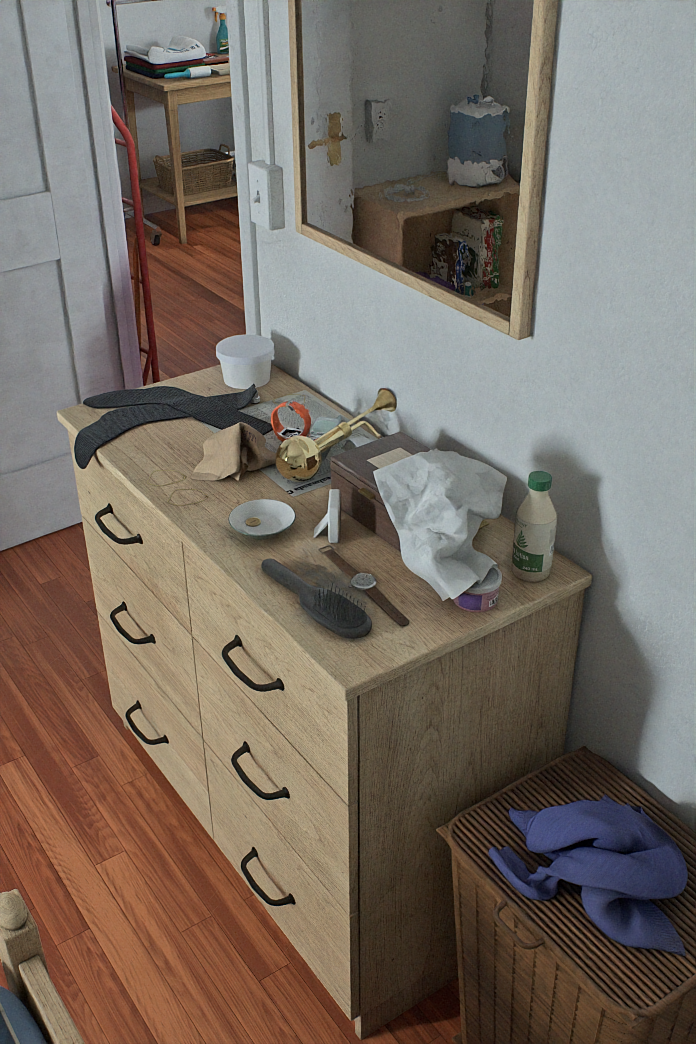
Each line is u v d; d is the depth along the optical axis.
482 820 1.698
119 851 2.331
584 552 1.728
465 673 1.653
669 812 1.707
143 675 2.305
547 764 1.794
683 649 1.612
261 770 1.895
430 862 1.835
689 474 1.496
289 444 1.904
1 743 2.603
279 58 2.000
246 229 2.271
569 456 1.687
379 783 1.653
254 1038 1.974
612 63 1.386
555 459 1.716
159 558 1.988
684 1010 1.514
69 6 2.751
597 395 1.595
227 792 2.087
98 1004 2.033
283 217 2.158
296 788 1.786
